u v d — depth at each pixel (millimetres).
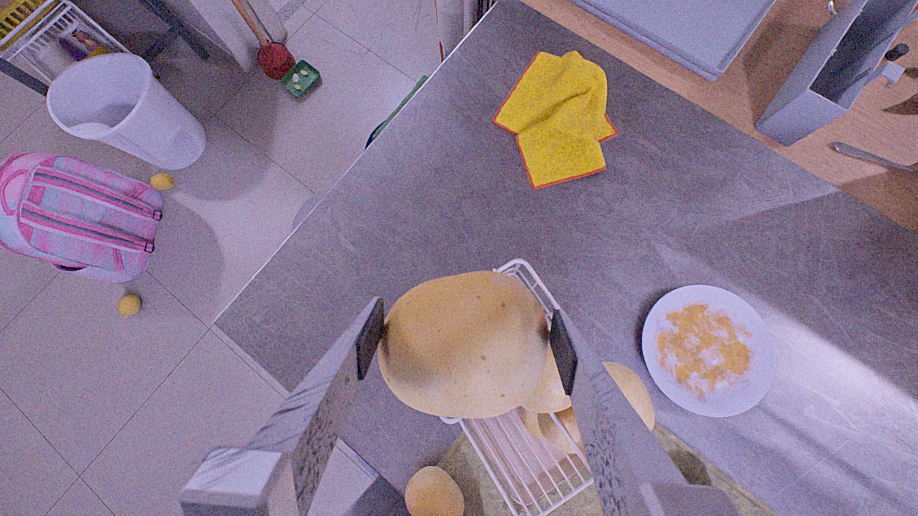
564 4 685
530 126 577
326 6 1636
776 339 507
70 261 1136
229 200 1453
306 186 1453
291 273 554
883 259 524
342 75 1556
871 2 589
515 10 639
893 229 533
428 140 592
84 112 1278
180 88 1574
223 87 1566
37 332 1370
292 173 1468
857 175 593
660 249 540
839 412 484
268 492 71
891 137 604
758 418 486
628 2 660
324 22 1618
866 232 533
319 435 97
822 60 536
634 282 531
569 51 617
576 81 576
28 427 1297
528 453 481
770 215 544
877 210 580
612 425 93
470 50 626
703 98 633
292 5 1634
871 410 483
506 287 144
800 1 667
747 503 463
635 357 509
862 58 575
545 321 150
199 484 70
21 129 1562
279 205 1440
